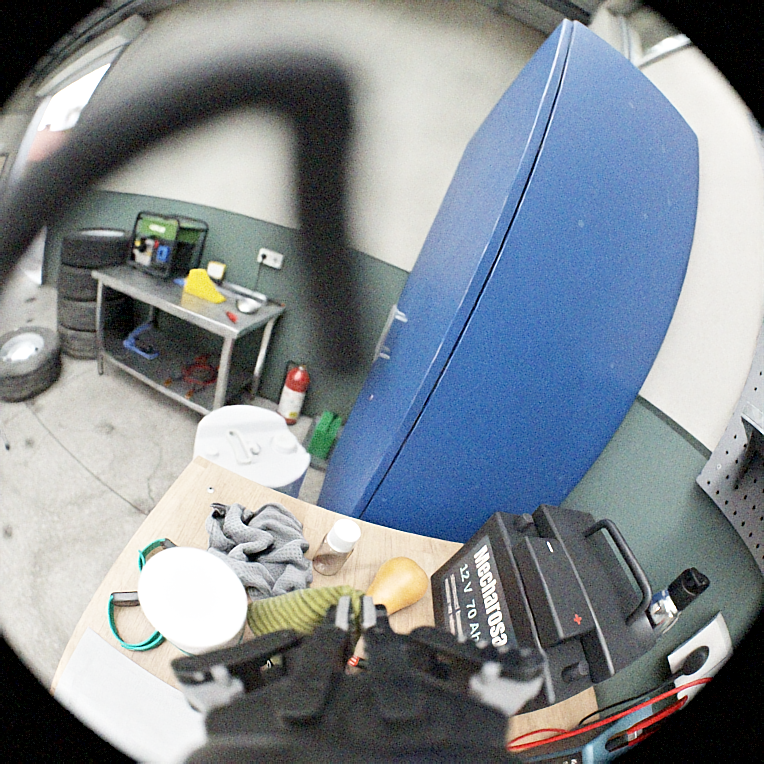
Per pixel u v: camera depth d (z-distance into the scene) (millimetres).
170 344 1796
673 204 252
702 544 141
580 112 229
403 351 644
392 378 649
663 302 324
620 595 154
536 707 76
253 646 66
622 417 409
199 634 76
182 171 1478
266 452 800
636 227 288
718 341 217
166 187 1517
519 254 329
